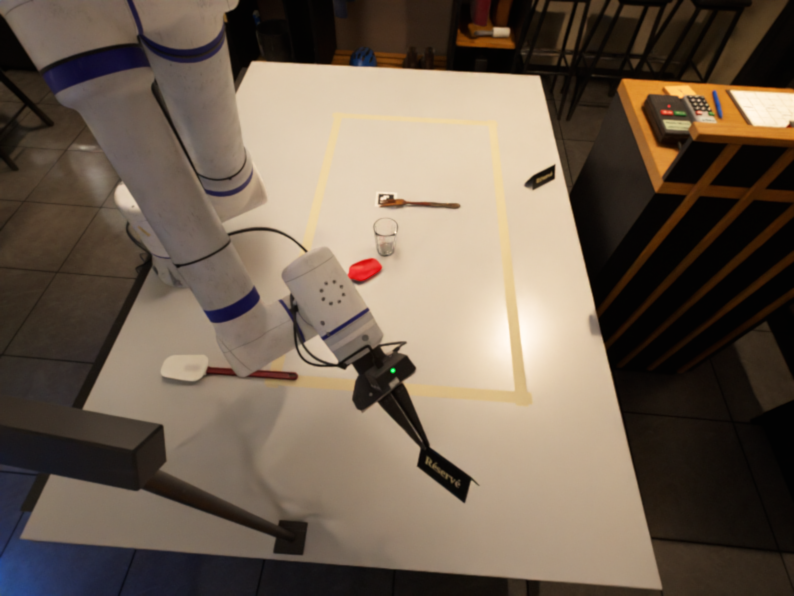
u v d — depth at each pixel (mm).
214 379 1045
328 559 838
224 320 721
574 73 3224
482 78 1838
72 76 516
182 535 857
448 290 1206
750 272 1241
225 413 998
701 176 982
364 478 923
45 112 2882
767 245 1145
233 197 1053
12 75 3131
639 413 1771
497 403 1022
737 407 1791
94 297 2050
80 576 1425
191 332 1118
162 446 243
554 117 2940
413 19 3010
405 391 744
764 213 1055
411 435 738
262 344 763
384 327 1135
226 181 995
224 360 1074
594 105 3029
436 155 1541
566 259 1277
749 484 1620
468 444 967
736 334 1501
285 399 1020
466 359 1086
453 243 1306
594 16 2904
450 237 1319
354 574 1440
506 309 1173
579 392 1041
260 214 1362
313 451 953
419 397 1028
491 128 1637
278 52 2830
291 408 1007
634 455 1674
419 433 750
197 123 788
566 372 1070
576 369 1075
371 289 1204
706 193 1020
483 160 1529
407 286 1212
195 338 1108
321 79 1813
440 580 1434
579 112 2978
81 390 1027
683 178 991
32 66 3078
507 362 1083
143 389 1028
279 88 1770
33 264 2156
